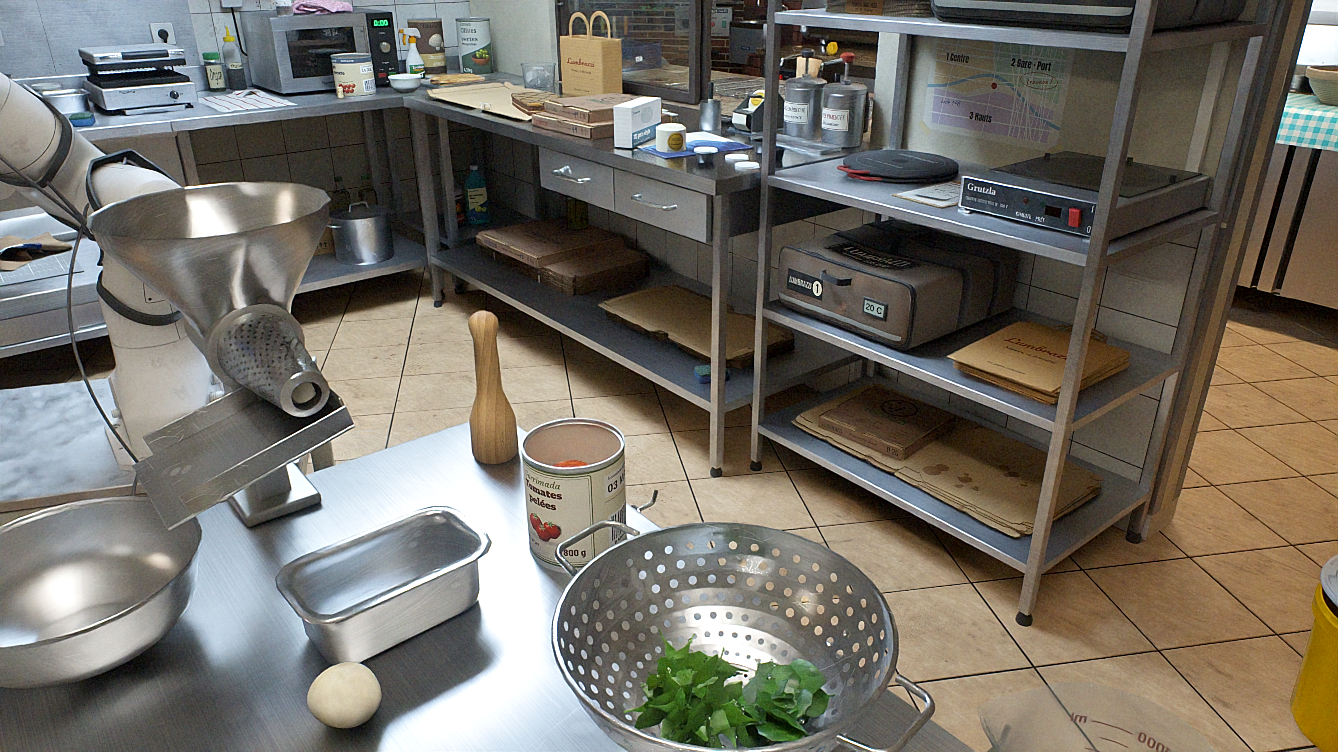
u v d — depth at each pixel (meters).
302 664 0.791
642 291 3.445
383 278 4.457
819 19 2.166
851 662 0.696
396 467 1.087
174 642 0.816
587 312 3.371
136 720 0.734
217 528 0.975
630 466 2.849
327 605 0.841
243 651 0.805
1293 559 2.409
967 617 2.207
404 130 4.496
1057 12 1.755
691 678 0.644
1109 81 2.235
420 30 4.181
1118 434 2.462
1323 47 3.718
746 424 3.094
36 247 1.865
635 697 0.702
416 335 3.807
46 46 3.512
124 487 1.243
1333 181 3.476
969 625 2.181
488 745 0.710
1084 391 2.105
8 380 3.429
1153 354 2.292
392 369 3.504
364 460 1.102
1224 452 2.913
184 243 0.788
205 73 3.863
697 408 3.201
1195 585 2.313
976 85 2.511
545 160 3.021
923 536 2.508
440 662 0.792
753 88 3.879
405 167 4.561
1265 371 3.459
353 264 3.987
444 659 0.796
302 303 4.151
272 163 4.164
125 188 1.188
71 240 1.997
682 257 3.722
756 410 2.736
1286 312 4.005
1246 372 3.451
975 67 2.499
